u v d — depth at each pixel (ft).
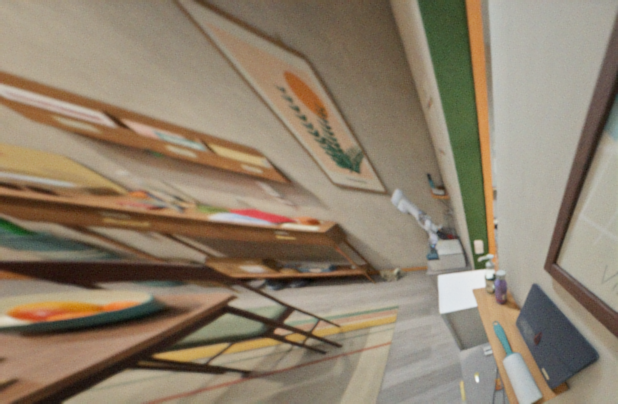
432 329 6.289
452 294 2.976
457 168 3.085
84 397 4.661
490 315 1.443
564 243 0.660
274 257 7.259
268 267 6.760
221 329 4.197
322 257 7.604
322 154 5.826
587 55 0.499
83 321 3.048
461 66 2.525
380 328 6.125
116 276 4.046
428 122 5.419
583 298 0.603
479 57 2.519
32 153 5.465
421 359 5.325
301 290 7.326
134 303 3.291
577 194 0.532
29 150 5.446
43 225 6.150
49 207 5.233
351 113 5.552
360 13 4.968
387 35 5.152
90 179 5.678
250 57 4.966
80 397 4.664
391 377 4.852
